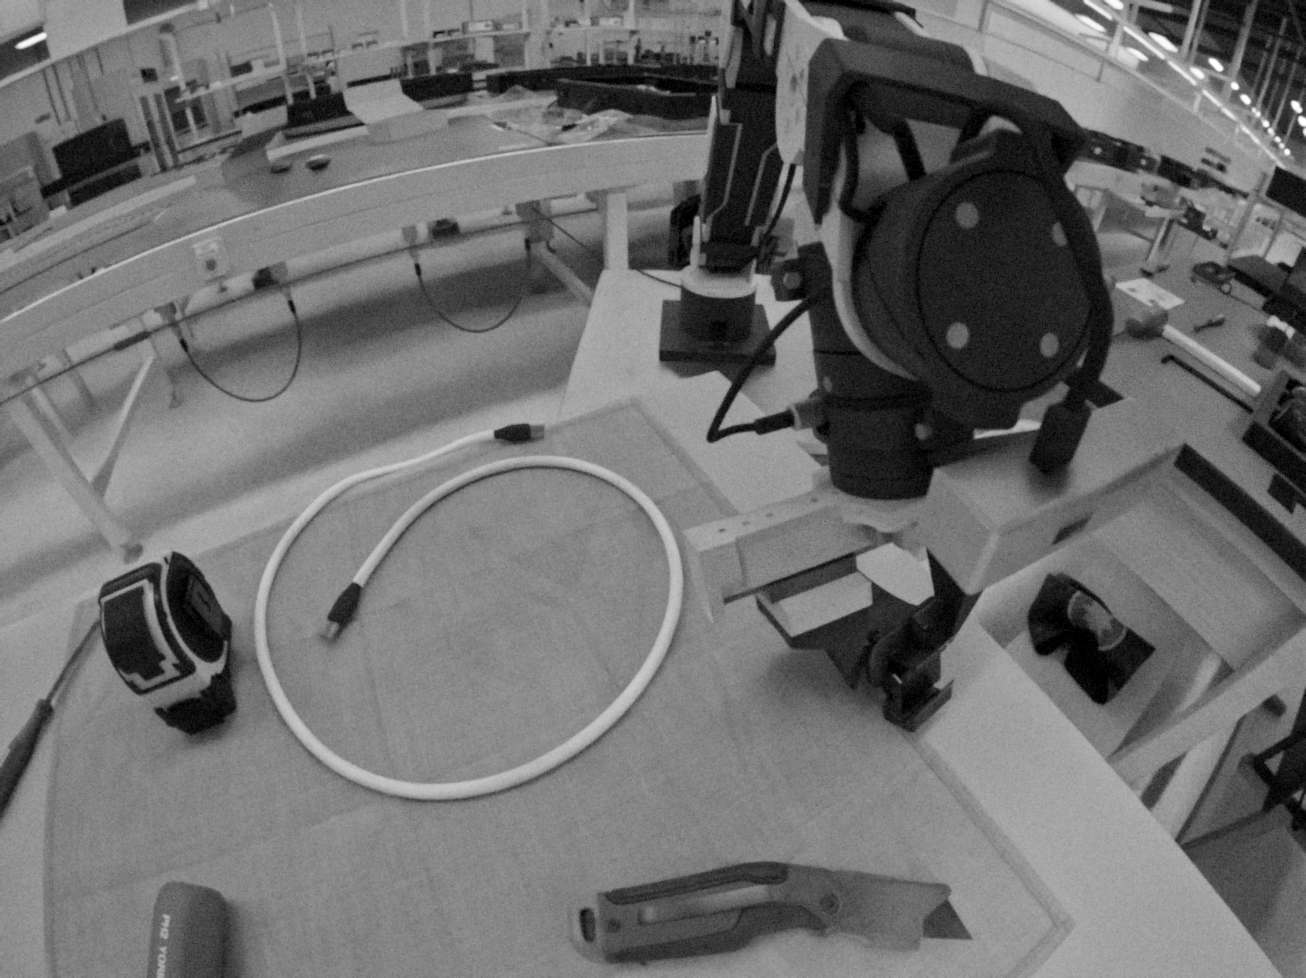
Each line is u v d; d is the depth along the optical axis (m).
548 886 0.194
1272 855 0.682
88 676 0.226
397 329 2.099
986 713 0.253
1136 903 0.172
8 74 3.375
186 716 0.206
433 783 0.221
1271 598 0.391
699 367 0.637
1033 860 0.197
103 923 0.136
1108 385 0.467
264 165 1.354
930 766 0.234
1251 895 0.636
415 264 1.236
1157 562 0.516
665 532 0.328
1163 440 0.126
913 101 0.147
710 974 0.171
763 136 0.403
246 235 0.916
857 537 0.214
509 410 1.702
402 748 0.232
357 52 3.300
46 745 0.189
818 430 0.210
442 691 0.255
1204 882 0.171
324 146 1.486
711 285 0.608
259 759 0.216
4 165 3.914
